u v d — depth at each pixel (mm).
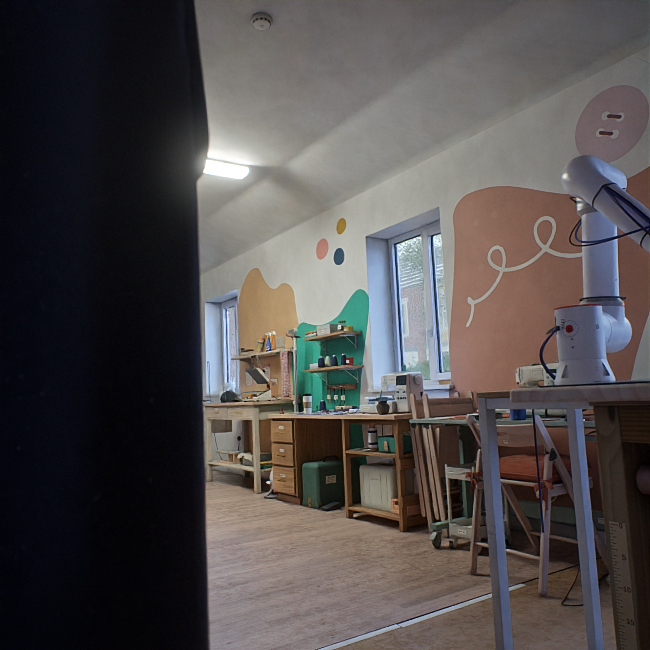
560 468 2740
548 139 3701
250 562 3334
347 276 5467
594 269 1646
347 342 5439
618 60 3331
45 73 426
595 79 3446
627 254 3259
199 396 458
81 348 426
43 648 390
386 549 3480
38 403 401
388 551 3434
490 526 1601
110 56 467
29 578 388
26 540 389
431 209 4563
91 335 433
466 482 3662
